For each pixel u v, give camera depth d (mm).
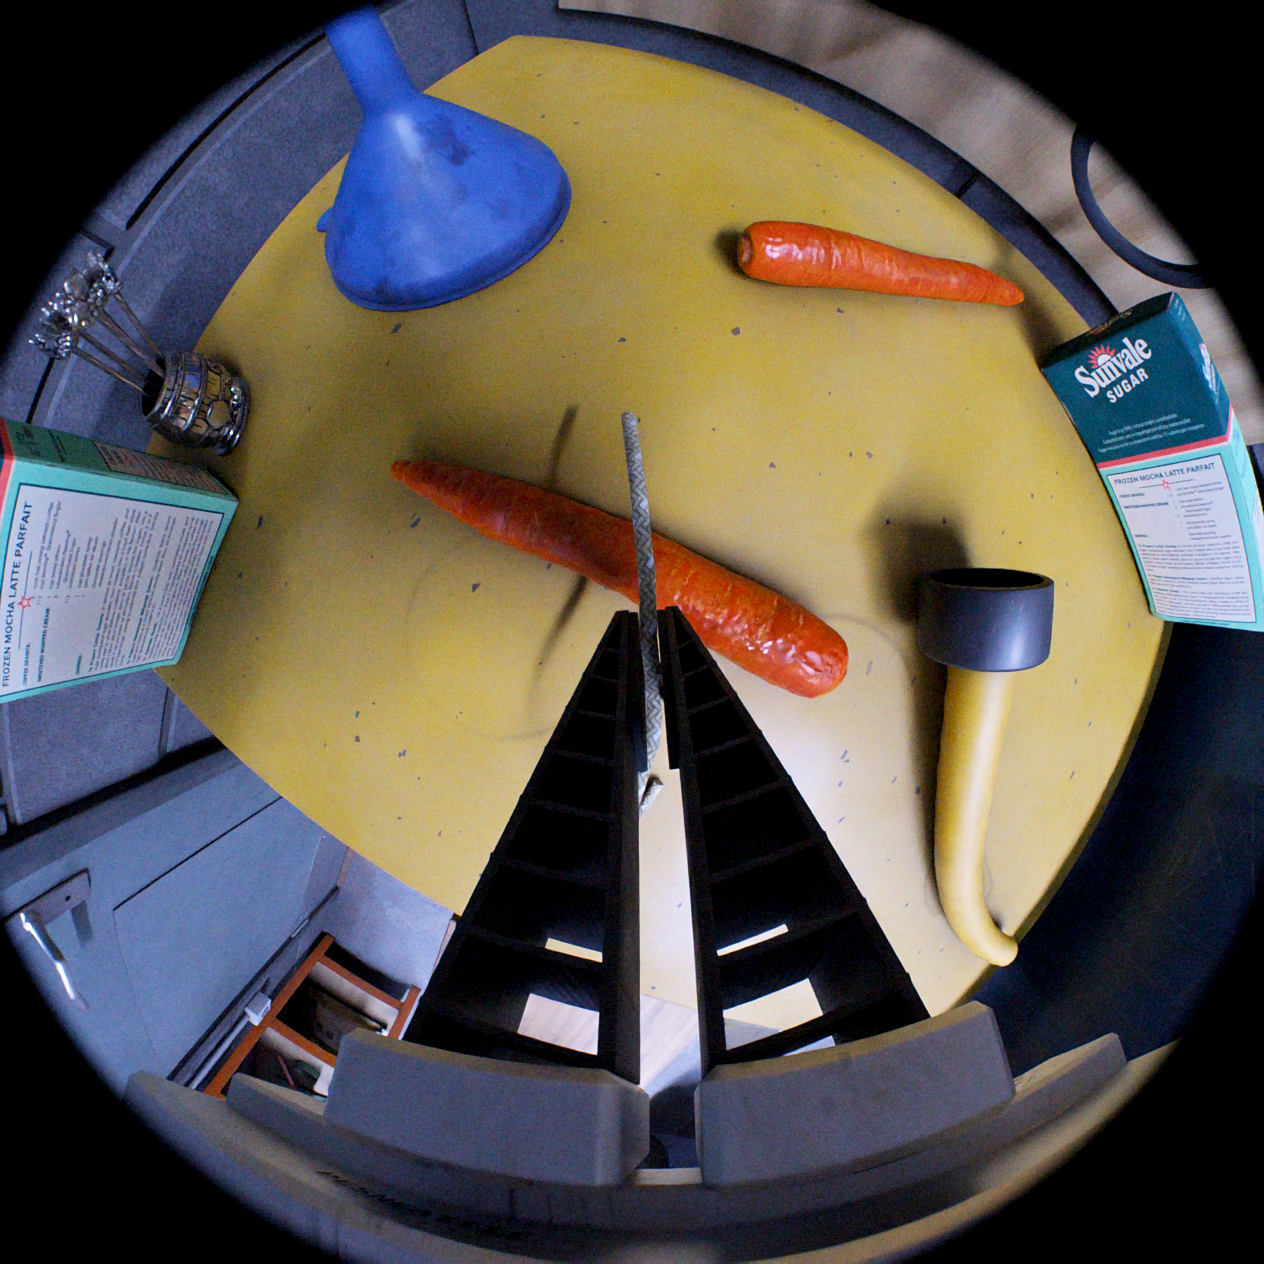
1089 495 152
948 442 149
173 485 107
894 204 135
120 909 241
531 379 146
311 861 874
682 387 147
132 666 119
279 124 96
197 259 127
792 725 160
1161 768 162
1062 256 124
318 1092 764
